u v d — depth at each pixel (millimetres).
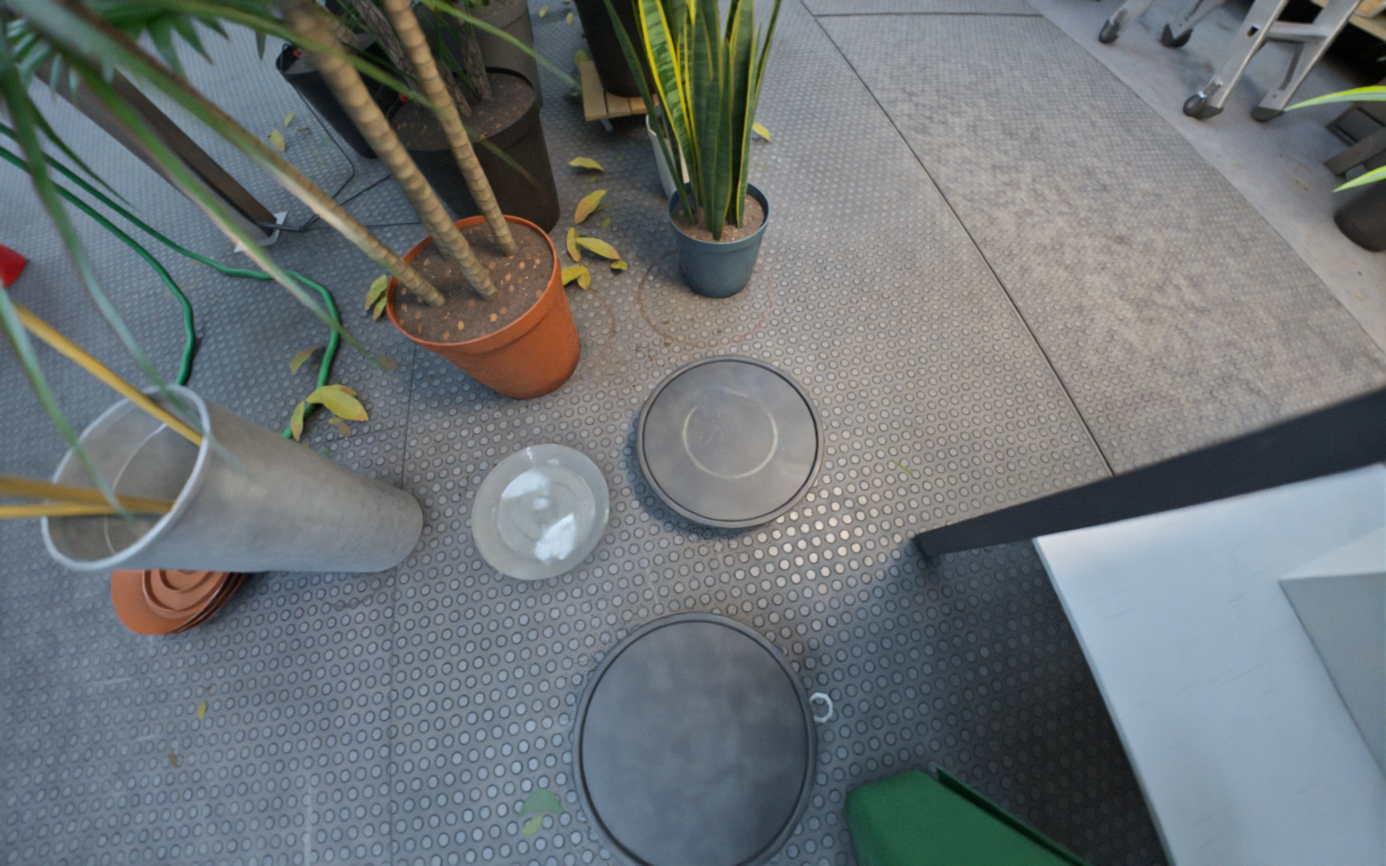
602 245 969
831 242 1018
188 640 645
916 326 917
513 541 726
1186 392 852
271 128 1264
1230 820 375
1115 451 795
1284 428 224
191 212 1099
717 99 549
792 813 498
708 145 621
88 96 645
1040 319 925
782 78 1332
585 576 704
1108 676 438
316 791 568
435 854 543
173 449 456
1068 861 342
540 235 687
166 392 229
